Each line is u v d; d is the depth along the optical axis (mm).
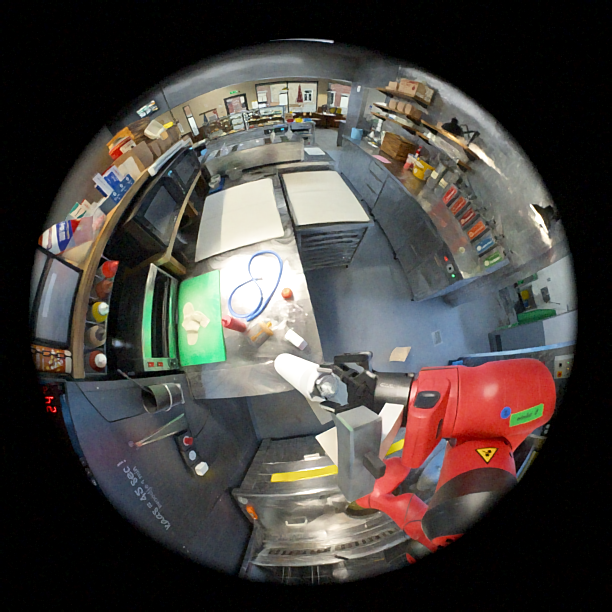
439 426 78
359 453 70
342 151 1860
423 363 1529
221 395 651
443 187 973
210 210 940
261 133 1973
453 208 992
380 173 1365
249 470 779
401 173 1192
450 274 1005
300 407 1437
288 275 804
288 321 745
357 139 1508
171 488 212
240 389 662
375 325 1649
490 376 70
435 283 1195
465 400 78
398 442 791
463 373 97
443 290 1224
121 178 233
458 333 1612
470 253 910
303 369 301
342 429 82
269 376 682
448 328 1633
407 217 1295
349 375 223
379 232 1987
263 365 694
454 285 1096
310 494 496
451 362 1444
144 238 467
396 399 138
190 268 825
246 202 945
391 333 1626
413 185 1127
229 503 414
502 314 1689
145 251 540
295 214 1036
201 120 2210
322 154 1221
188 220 947
